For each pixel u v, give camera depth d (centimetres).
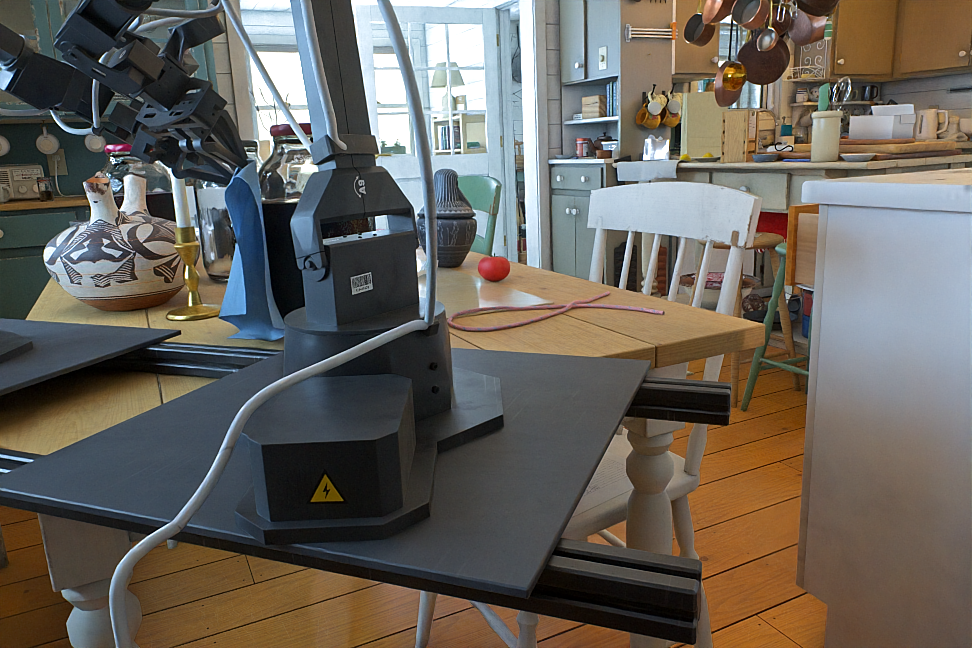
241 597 168.8
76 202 291.8
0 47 81.3
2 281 286.8
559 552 38.2
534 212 440.4
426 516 40.6
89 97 91.0
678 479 119.6
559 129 433.2
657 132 393.1
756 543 181.7
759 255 441.2
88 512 44.1
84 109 91.4
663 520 103.7
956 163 258.0
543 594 37.2
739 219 113.9
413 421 47.8
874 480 126.2
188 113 75.0
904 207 112.8
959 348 109.6
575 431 52.0
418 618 145.7
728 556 176.6
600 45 387.6
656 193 135.2
